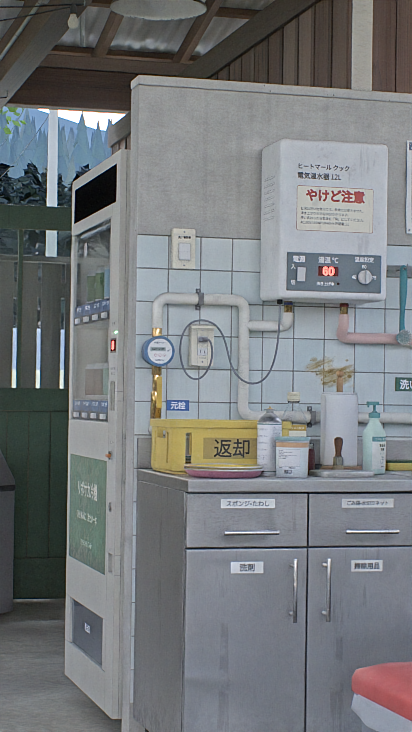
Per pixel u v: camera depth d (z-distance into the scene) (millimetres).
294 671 4254
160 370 4725
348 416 4718
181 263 4760
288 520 4255
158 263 4774
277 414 4818
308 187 4673
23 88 8426
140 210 4762
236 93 4847
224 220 4832
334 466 4623
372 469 4552
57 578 8231
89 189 5363
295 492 4355
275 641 4241
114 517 4887
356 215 4712
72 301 5626
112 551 4906
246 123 4855
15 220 8206
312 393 4899
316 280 4674
